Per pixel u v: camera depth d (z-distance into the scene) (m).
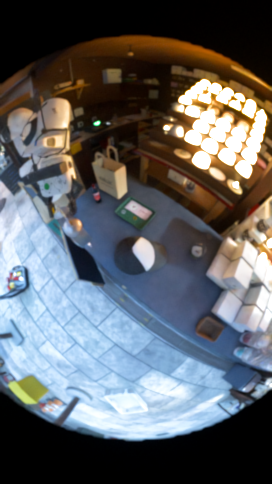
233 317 0.444
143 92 1.349
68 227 0.293
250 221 0.616
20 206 1.959
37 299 1.301
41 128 0.167
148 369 0.975
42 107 0.131
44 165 0.232
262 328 0.301
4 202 2.071
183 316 0.525
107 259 0.644
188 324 0.506
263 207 0.473
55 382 0.705
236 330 0.451
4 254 1.535
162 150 0.703
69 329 1.181
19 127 0.199
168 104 1.471
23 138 0.182
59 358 0.964
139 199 0.795
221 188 0.612
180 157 0.668
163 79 1.004
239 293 0.494
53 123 0.170
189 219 0.739
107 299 1.364
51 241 1.646
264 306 0.354
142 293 0.578
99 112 1.314
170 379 0.871
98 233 0.702
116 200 0.793
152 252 0.574
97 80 0.719
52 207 0.317
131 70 0.722
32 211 1.883
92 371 0.932
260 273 0.430
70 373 0.866
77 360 0.992
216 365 0.878
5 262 1.479
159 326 1.231
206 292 0.568
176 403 0.570
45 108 0.133
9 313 1.126
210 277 0.587
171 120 0.654
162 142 0.751
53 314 1.242
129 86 1.088
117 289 1.413
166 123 0.680
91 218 0.741
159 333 1.195
